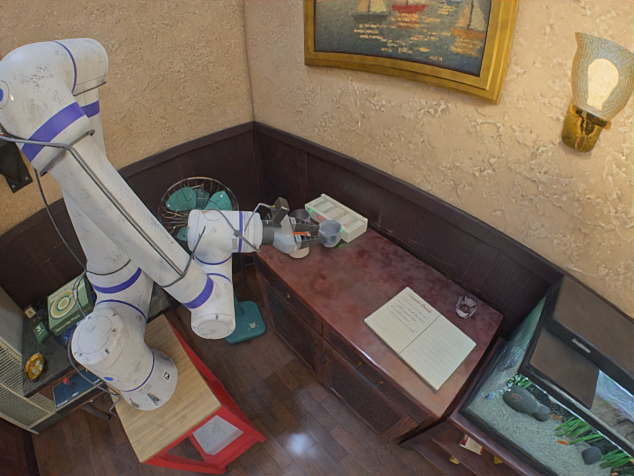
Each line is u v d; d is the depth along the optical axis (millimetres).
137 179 1142
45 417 876
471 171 681
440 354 670
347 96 883
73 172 272
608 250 444
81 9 544
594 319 400
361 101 851
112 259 524
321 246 1021
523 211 607
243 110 1369
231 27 1044
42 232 866
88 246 470
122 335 490
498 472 657
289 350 1520
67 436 916
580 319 406
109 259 517
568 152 448
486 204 690
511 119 524
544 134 477
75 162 270
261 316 1648
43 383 646
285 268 937
